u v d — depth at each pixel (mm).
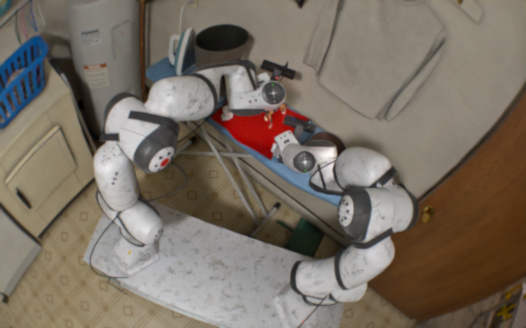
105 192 630
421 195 1352
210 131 2174
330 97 1354
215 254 1162
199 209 1985
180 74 1381
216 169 2175
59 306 1334
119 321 1444
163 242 1135
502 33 565
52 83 1135
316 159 937
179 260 1113
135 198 718
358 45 1023
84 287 1484
